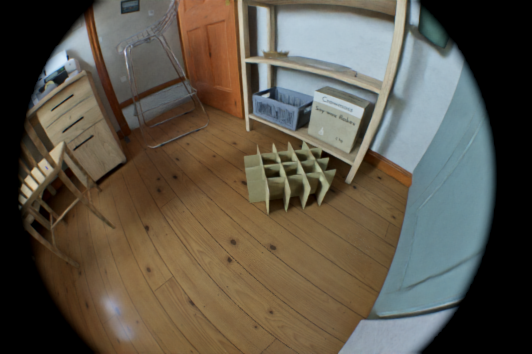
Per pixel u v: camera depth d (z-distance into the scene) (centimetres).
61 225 62.2
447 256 19.0
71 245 54.7
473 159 19.7
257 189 71.6
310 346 35.7
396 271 37.9
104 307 38.3
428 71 40.8
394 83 58.4
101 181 90.6
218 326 42.0
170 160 101.5
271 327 41.9
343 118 71.0
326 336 37.4
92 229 64.3
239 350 36.0
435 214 33.1
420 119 57.2
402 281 31.7
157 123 138.6
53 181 80.5
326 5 53.9
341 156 78.2
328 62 72.1
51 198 77.8
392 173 84.6
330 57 74.8
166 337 36.5
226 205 77.4
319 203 74.9
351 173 78.8
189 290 50.7
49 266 40.3
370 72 64.6
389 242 58.7
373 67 61.7
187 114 148.8
